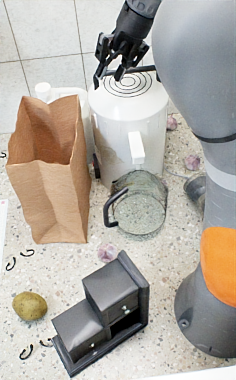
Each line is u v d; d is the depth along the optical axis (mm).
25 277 1094
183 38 390
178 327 985
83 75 1304
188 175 1292
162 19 407
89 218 1206
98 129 1065
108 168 1172
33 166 907
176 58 405
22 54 1219
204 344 924
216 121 456
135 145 988
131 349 958
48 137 1149
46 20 1142
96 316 895
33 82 1304
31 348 959
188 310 938
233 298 645
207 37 382
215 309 827
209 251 634
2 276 1100
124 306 860
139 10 763
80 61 1261
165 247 1129
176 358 939
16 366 948
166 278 1069
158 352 950
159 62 430
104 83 1028
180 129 1429
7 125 1437
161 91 1021
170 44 401
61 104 1044
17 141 989
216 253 621
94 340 902
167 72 426
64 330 878
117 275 853
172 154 1354
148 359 941
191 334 941
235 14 369
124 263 855
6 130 1456
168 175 1296
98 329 875
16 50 1206
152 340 968
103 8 1133
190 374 549
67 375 929
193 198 1179
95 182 1295
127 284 838
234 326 848
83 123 1193
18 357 961
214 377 545
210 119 455
